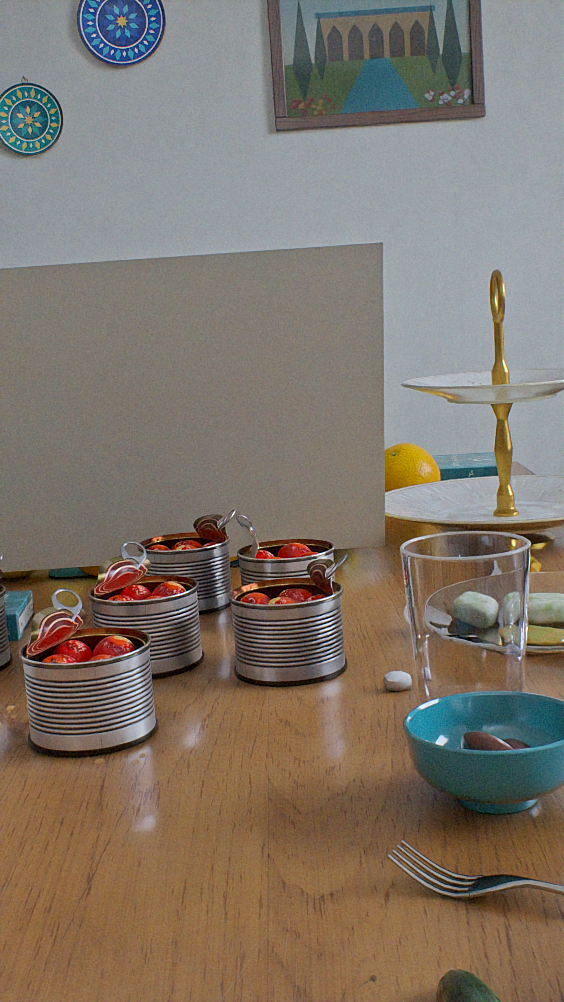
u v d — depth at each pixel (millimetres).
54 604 758
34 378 1015
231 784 650
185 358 1009
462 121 2879
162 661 842
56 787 662
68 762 697
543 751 564
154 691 815
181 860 565
